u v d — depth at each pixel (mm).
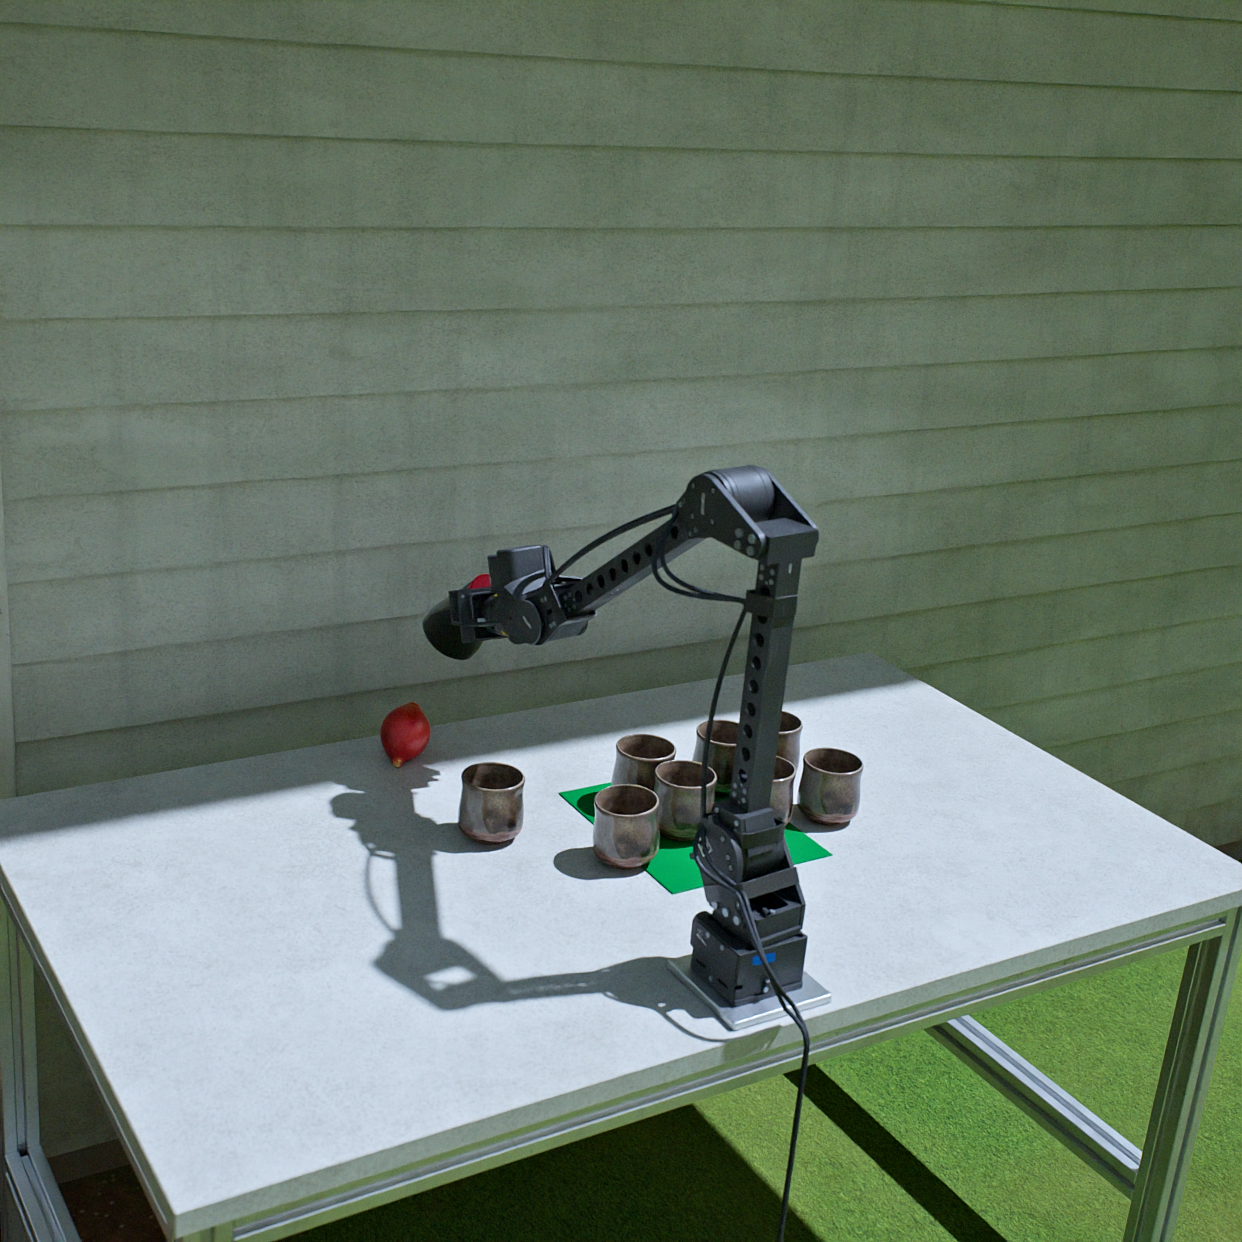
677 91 2475
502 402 2510
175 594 2353
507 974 1916
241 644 2434
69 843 2109
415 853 2154
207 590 2375
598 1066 1771
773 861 1891
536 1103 1712
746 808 1864
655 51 2428
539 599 2105
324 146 2241
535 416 2545
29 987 2252
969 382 2971
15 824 2142
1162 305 3148
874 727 2641
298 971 1888
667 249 2561
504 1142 1737
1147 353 3177
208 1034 1769
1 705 2271
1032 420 3088
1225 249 3177
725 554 2823
